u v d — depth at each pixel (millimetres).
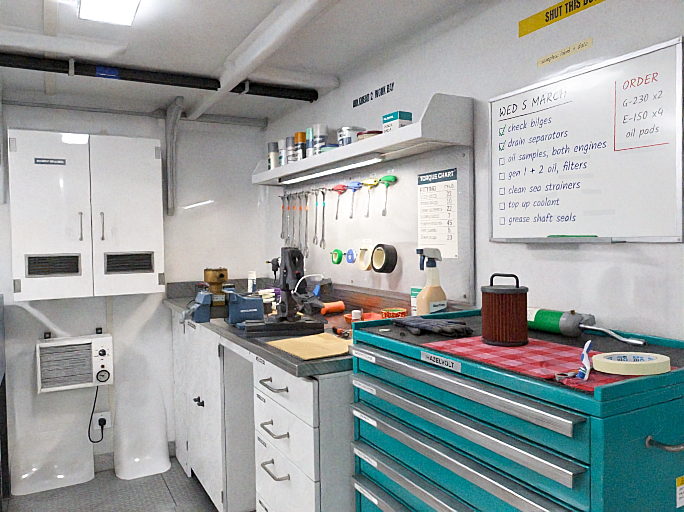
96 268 2618
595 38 1313
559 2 1401
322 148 2271
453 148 1781
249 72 2212
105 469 2919
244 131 3248
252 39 1964
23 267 2475
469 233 1693
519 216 1529
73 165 2563
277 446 1672
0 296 2481
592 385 872
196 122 3106
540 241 1393
